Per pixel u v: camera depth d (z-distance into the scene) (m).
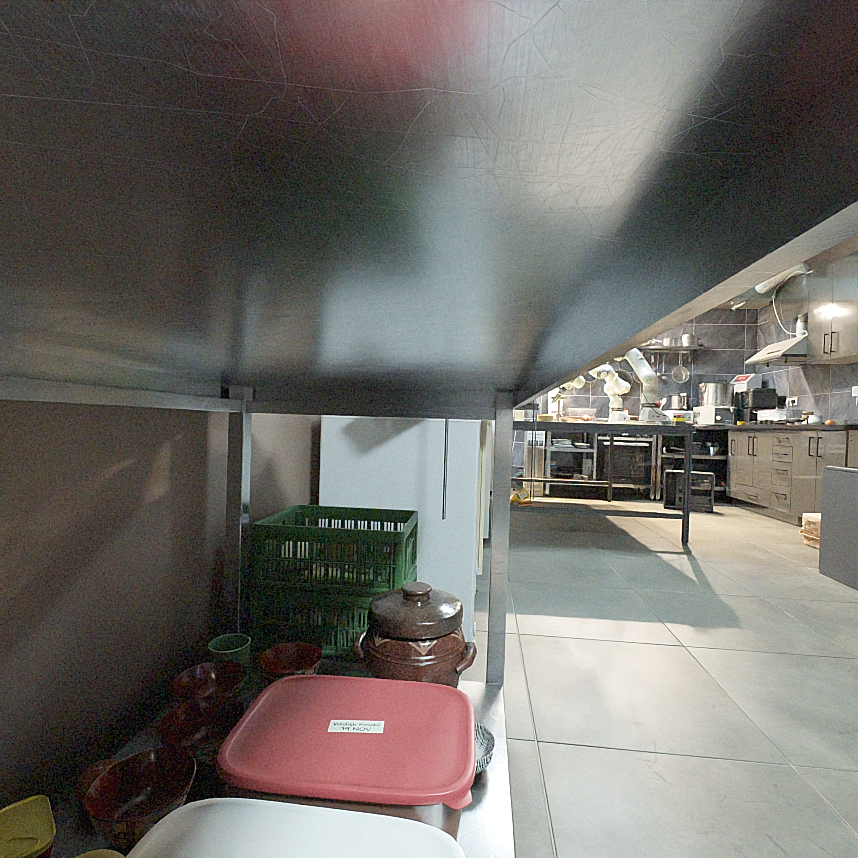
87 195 0.174
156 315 0.379
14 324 0.437
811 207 0.111
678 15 0.090
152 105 0.122
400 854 0.449
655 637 1.744
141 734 0.833
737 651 1.650
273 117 0.126
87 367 0.719
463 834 0.651
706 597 2.187
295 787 0.529
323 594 1.173
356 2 0.090
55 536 0.697
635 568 2.617
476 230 0.195
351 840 0.463
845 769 1.073
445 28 0.095
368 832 0.472
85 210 0.186
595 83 0.109
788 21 0.091
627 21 0.092
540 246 0.210
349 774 0.550
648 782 1.019
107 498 0.793
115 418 0.805
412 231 0.198
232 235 0.208
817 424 3.945
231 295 0.310
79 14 0.094
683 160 0.139
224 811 0.491
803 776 1.048
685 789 1.001
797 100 0.112
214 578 1.126
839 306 3.854
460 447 1.575
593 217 0.179
